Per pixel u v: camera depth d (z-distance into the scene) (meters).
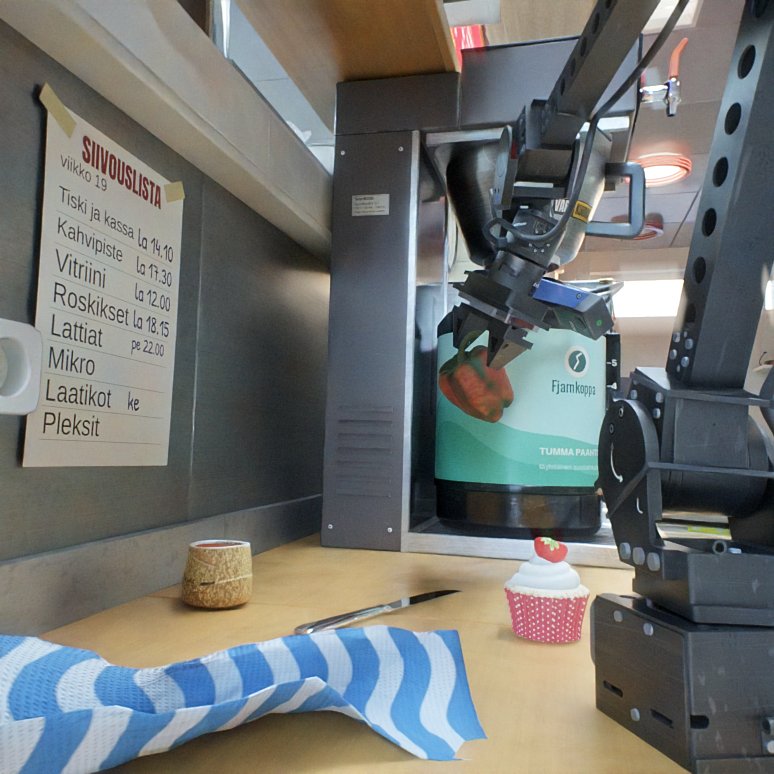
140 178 0.749
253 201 0.980
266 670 0.389
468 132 1.095
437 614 0.690
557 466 1.050
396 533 1.058
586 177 1.113
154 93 0.689
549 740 0.415
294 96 3.289
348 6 0.965
